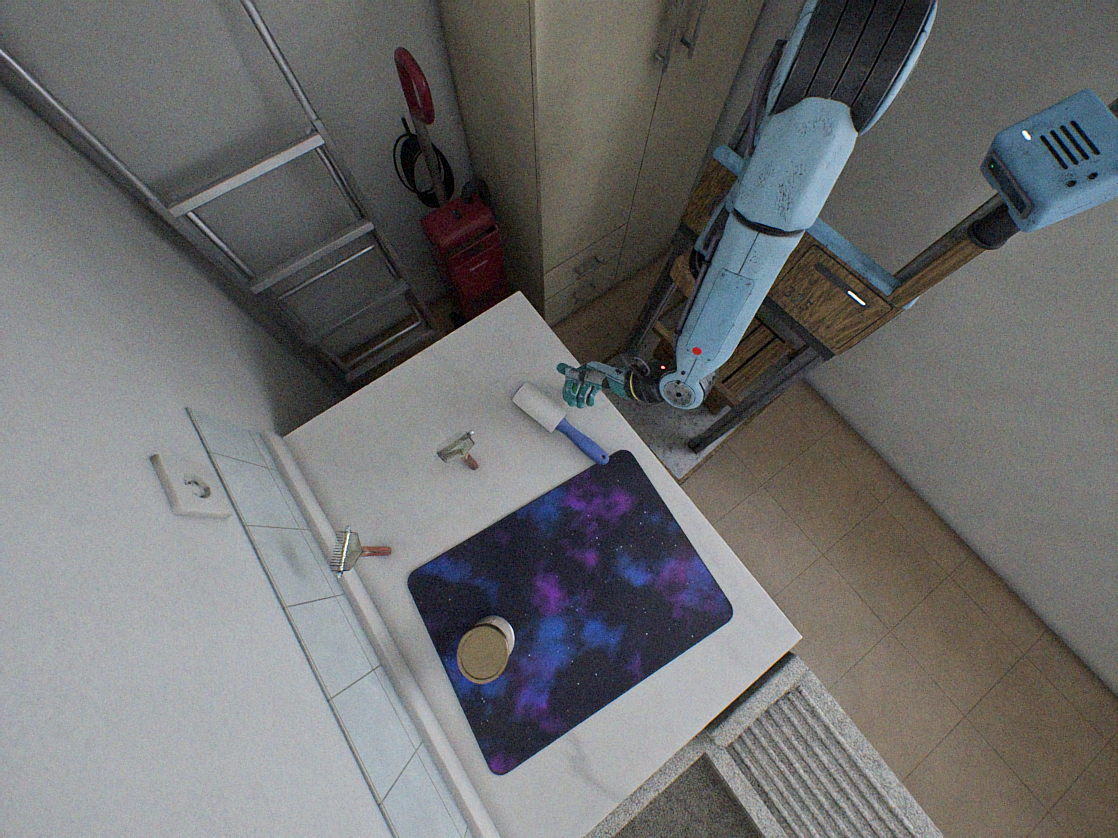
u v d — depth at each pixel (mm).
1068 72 801
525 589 752
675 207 1723
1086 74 785
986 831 1358
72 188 747
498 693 704
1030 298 1040
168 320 762
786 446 1744
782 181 399
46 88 752
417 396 869
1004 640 1521
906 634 1530
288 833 374
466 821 616
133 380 569
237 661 438
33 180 652
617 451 825
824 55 344
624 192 1416
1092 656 1456
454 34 1063
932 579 1585
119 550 397
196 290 971
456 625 736
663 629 730
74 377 479
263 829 356
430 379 880
